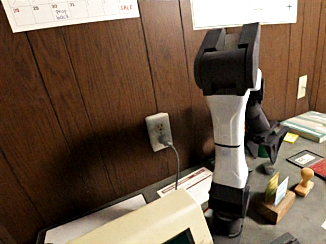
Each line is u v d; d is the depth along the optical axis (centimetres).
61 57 41.6
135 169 59.6
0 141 40.8
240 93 26.1
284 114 88.5
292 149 66.3
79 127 48.2
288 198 42.0
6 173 43.2
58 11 38.6
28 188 46.6
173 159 65.2
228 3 56.6
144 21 47.4
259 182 54.0
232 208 38.3
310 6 75.0
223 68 25.9
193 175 62.4
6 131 40.8
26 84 40.1
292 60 79.5
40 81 41.2
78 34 41.8
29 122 42.5
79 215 53.0
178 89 57.9
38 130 43.9
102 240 20.4
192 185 57.8
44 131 44.6
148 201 54.7
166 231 21.6
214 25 56.7
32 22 37.1
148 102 54.8
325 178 49.0
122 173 57.9
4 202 44.8
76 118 47.2
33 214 49.1
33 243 51.4
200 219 23.4
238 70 24.8
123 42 46.8
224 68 25.8
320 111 106.1
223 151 32.6
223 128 30.6
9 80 38.4
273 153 51.9
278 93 81.4
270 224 40.7
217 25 57.2
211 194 39.7
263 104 78.7
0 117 39.5
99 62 45.7
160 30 50.0
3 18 34.8
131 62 49.2
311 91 94.7
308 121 80.0
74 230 47.5
